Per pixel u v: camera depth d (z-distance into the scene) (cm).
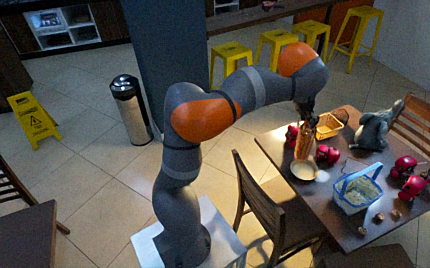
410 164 117.8
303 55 74.2
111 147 263.4
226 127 68.0
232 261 113.1
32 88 358.9
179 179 78.5
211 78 274.1
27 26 409.4
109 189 223.3
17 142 278.7
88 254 181.2
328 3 258.4
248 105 70.4
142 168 239.3
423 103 147.8
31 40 424.2
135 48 211.4
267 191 158.5
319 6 254.9
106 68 400.1
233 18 232.9
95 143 269.5
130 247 183.3
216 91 67.6
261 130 269.0
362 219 110.8
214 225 126.2
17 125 302.2
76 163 249.2
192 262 109.7
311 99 85.3
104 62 417.1
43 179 236.4
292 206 149.6
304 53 74.4
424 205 113.8
